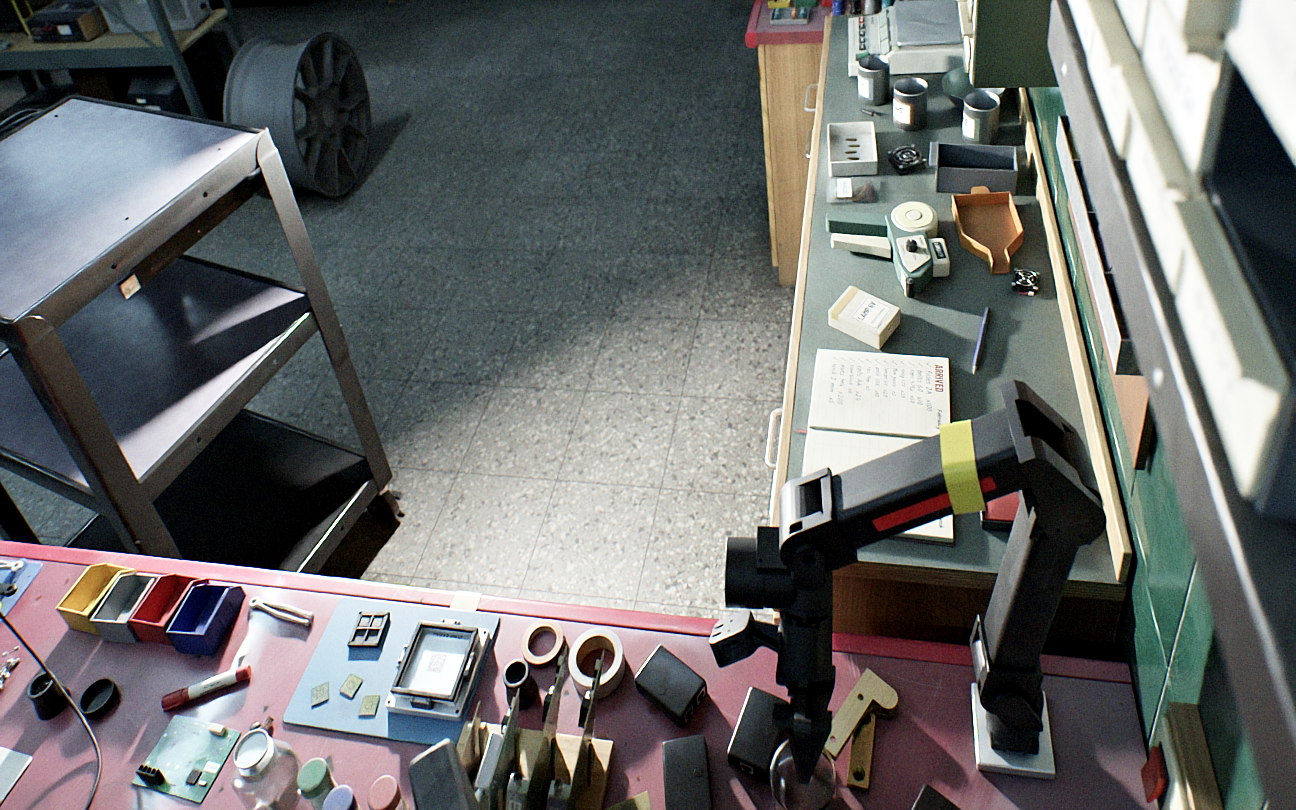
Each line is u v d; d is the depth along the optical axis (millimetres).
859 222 1697
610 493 2440
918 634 1254
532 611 1269
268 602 1320
